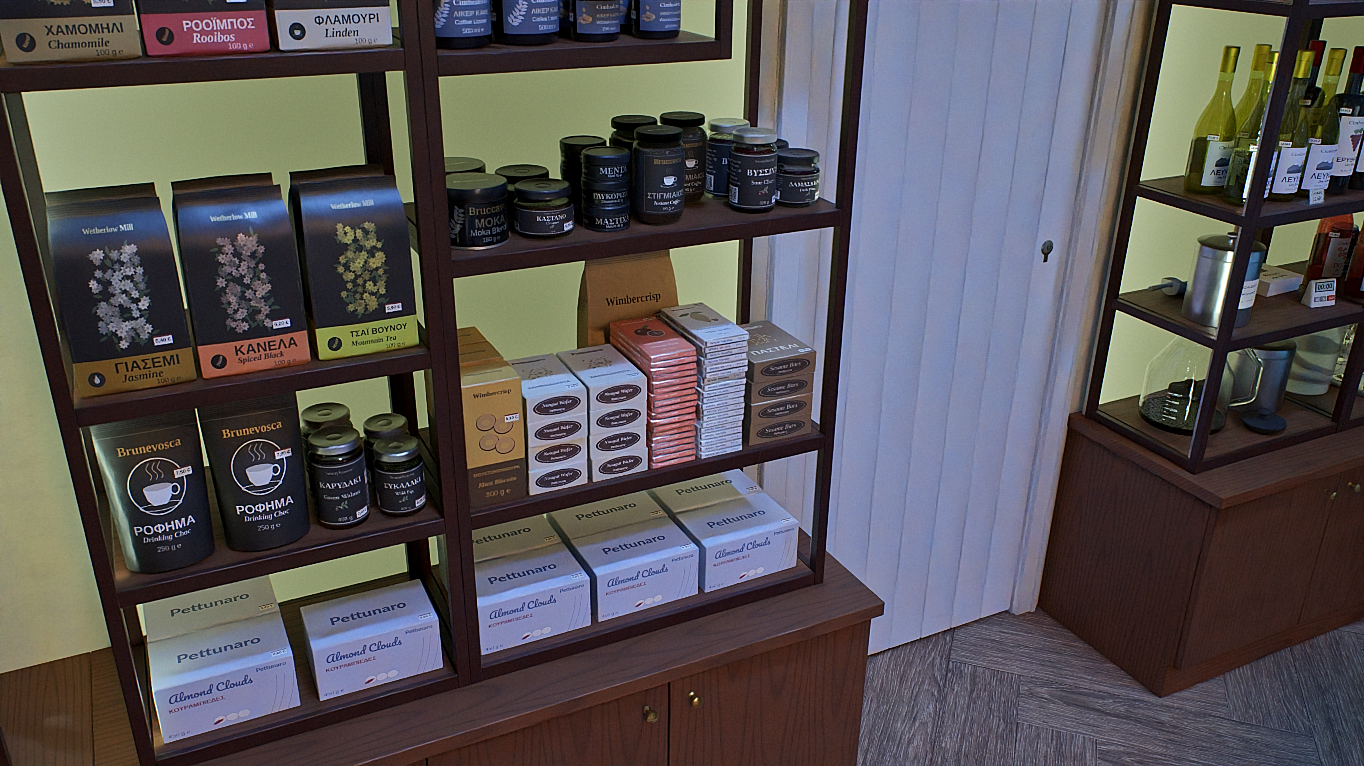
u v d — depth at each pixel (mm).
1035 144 2347
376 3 1347
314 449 1550
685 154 1716
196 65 1264
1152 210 2525
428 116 1401
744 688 1922
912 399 2465
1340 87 2657
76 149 1525
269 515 1529
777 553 2001
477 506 1670
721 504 2049
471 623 1720
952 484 2628
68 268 1309
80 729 1662
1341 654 2765
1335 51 2240
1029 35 2233
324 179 1492
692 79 1897
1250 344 2343
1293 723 2533
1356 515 2635
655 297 1888
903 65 2125
